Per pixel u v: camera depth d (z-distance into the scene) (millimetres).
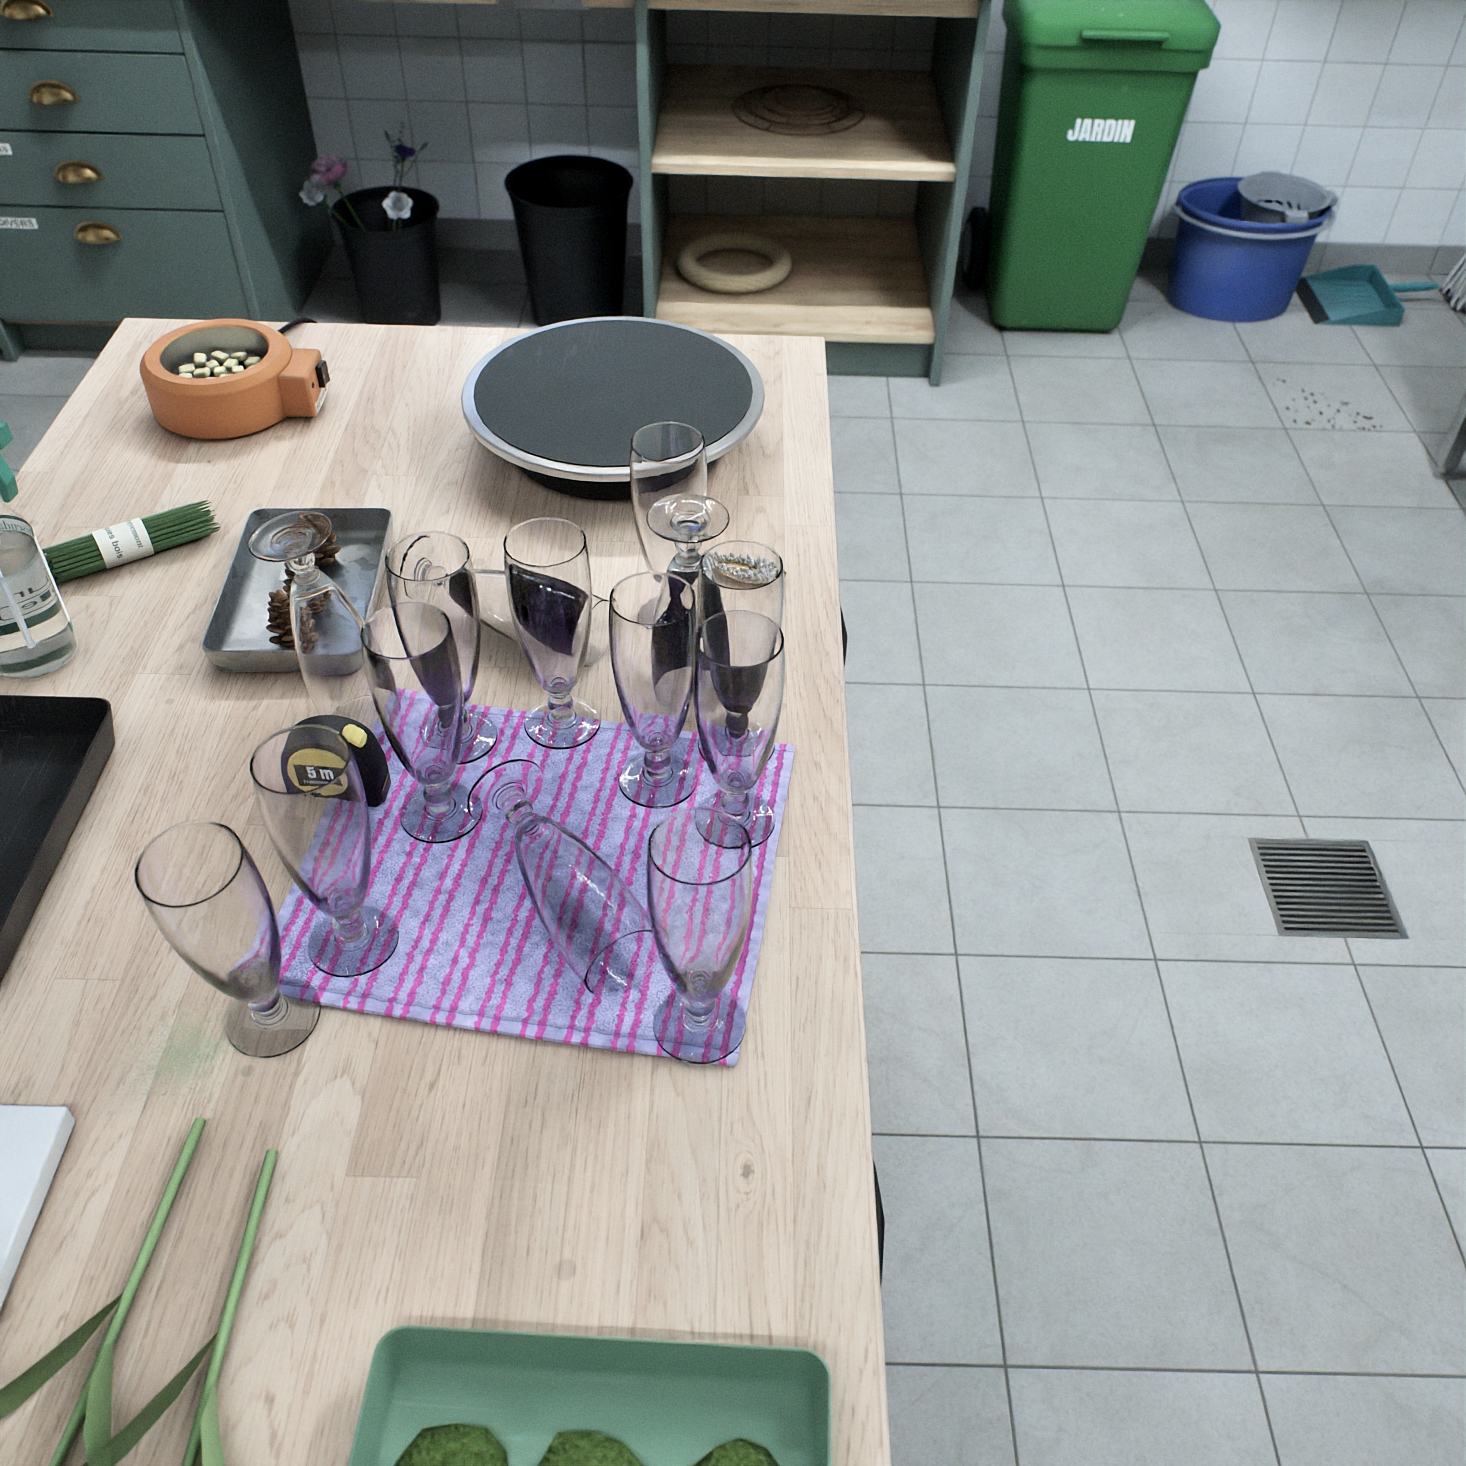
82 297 3097
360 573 1233
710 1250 797
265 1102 858
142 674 1136
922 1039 1951
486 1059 884
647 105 2785
